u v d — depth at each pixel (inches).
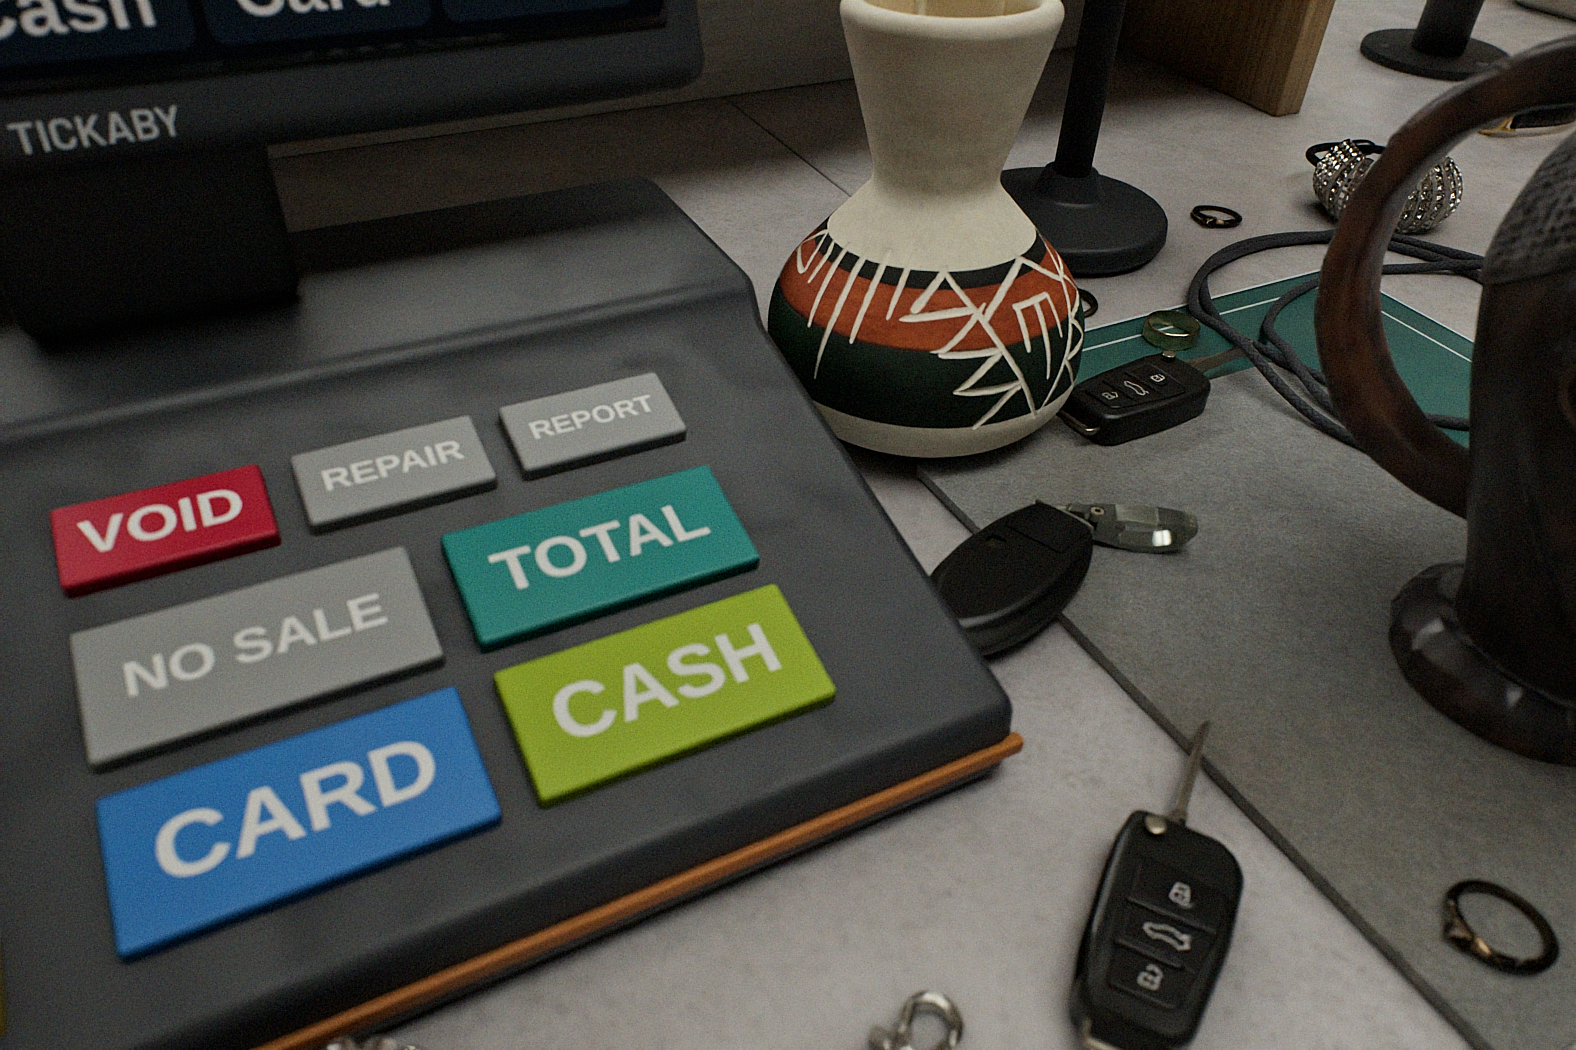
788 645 10.98
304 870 9.06
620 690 10.43
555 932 9.62
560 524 11.51
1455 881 10.82
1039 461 15.69
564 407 12.50
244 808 9.30
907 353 14.26
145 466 11.49
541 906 9.47
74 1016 8.40
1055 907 10.65
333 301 13.15
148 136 10.52
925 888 10.75
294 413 12.06
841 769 10.50
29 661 10.05
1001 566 13.23
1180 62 28.68
